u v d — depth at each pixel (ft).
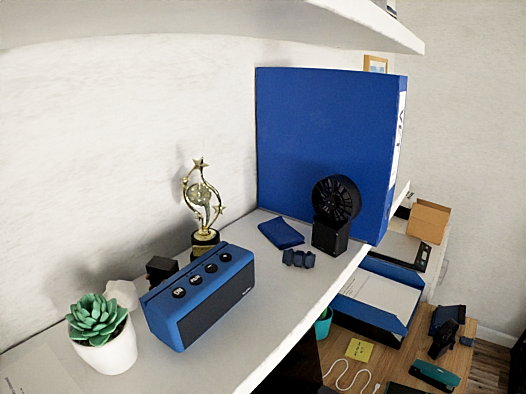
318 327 2.777
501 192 4.119
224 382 0.995
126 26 0.946
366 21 1.075
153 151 1.482
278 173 2.086
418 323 2.930
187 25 1.125
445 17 3.765
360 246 1.827
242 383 0.994
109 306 0.983
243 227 2.070
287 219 2.166
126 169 1.378
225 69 1.722
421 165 4.970
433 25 3.950
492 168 4.122
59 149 1.076
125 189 1.400
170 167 1.597
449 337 2.403
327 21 1.061
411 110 4.758
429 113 4.569
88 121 1.154
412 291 3.089
